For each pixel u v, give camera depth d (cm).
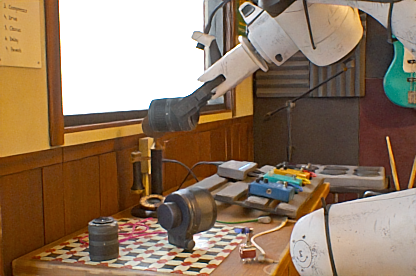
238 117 281.4
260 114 311.3
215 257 111.0
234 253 114.2
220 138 251.9
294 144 306.6
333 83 293.6
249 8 91.1
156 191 155.8
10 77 110.1
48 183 123.2
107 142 148.8
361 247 64.0
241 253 107.3
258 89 308.3
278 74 301.7
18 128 112.8
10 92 110.2
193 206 116.2
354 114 294.6
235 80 87.5
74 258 111.3
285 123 307.1
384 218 63.8
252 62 86.8
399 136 288.2
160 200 152.7
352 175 220.7
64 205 129.6
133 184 156.4
